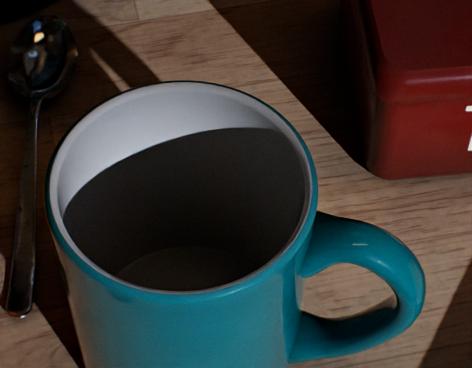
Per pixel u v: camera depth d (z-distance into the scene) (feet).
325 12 1.758
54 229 1.170
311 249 1.206
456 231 1.543
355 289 1.494
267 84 1.681
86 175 1.294
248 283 1.136
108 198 1.361
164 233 1.472
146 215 1.432
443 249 1.527
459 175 1.592
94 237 1.378
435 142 1.520
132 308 1.150
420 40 1.434
